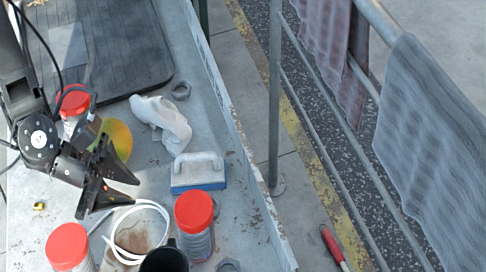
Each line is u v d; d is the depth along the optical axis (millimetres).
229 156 1142
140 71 1330
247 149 1069
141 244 998
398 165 1035
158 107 1151
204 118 1221
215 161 1064
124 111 1242
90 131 818
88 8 1523
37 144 790
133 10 1512
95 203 893
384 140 1059
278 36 1698
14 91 850
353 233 1985
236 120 1125
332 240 1924
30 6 1536
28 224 1033
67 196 1077
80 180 868
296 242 1964
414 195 976
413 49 924
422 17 2914
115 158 917
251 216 1036
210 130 1195
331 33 1193
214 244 981
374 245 1280
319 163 2218
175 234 1012
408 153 988
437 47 2734
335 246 1907
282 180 2151
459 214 858
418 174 954
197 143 1169
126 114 1235
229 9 2991
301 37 1529
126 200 899
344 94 1329
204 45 1302
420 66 902
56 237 893
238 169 1117
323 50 1282
